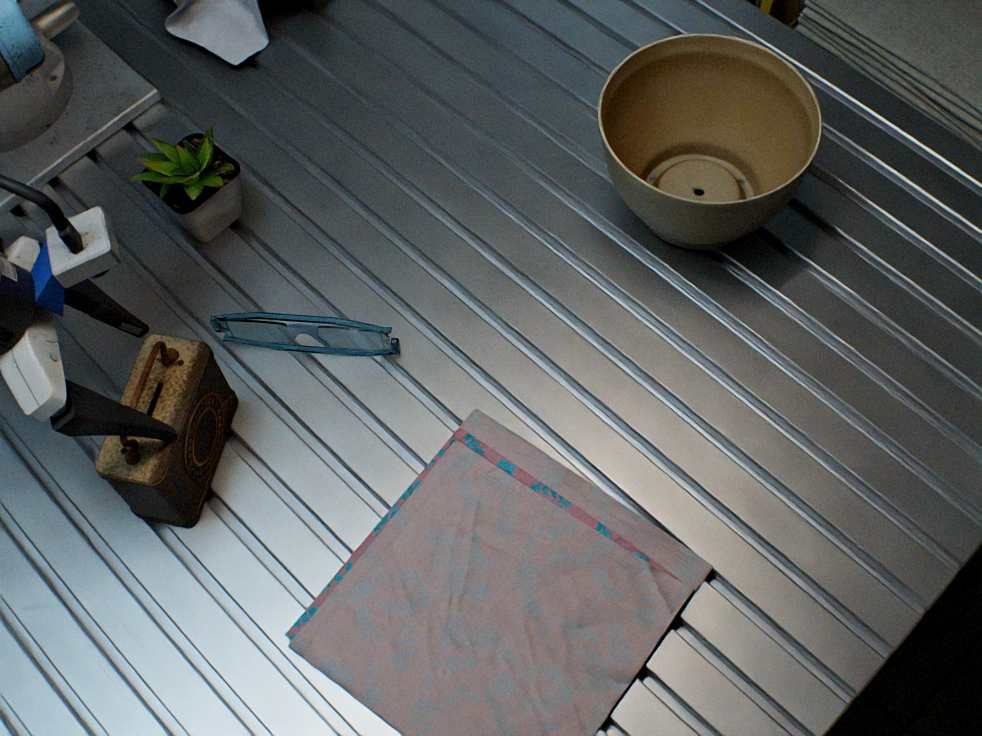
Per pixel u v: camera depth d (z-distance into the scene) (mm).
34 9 1020
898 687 1588
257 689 723
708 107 886
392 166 924
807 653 721
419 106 954
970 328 831
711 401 809
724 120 889
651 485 781
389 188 913
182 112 973
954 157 906
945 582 737
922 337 827
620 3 1004
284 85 979
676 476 796
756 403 814
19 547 778
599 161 918
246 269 882
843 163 907
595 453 794
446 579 750
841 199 890
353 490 789
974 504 762
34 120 928
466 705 709
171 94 975
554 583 746
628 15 996
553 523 766
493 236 886
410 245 889
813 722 697
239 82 978
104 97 960
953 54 1258
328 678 722
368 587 750
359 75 975
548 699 709
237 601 753
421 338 845
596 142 927
